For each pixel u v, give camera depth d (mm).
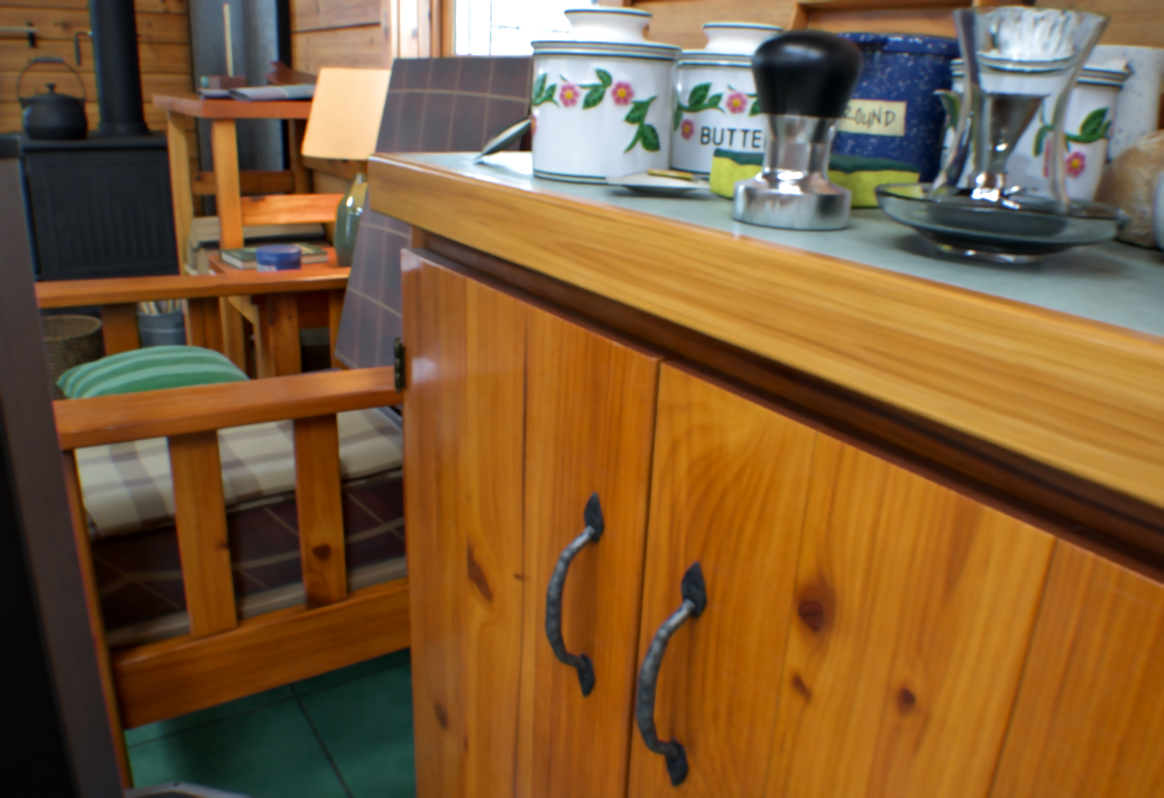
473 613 718
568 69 551
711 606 456
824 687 396
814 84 403
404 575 1279
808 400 408
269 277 1657
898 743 364
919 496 338
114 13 2954
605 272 466
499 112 1270
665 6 1260
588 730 586
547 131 573
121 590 1081
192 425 971
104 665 1015
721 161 527
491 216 562
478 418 655
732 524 433
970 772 336
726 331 395
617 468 510
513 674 672
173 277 1604
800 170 424
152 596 1106
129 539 1078
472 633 726
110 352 1549
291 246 1851
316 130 1791
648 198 514
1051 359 271
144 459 1211
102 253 2948
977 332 292
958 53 574
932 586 339
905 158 593
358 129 1768
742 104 614
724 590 446
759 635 428
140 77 3095
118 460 1201
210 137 3731
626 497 507
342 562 1176
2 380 627
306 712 1426
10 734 662
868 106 592
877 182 517
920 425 358
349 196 1887
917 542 342
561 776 630
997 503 317
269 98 1992
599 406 517
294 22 2670
